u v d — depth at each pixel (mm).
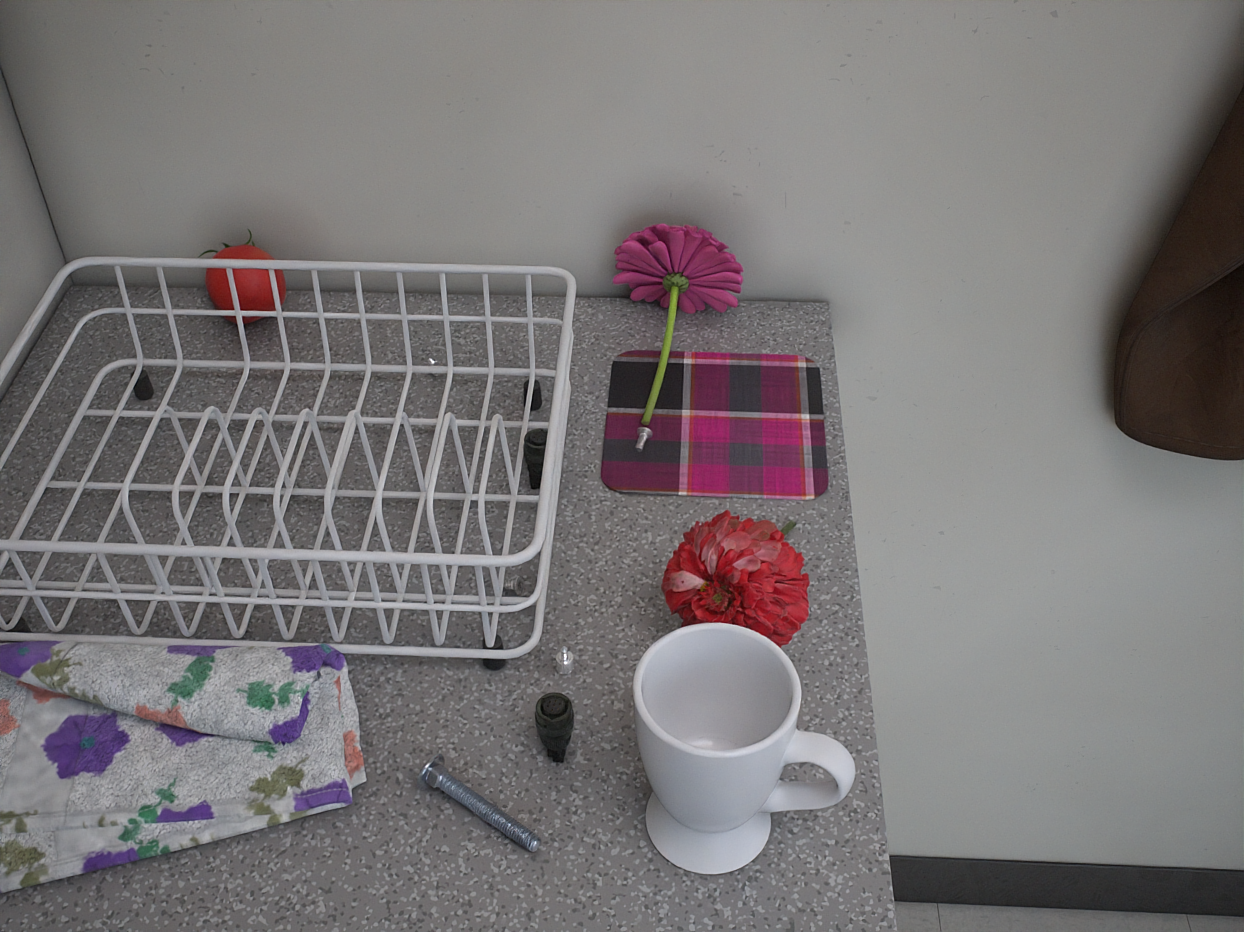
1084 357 1116
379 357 1039
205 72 988
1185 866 1612
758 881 709
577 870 715
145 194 1061
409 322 1072
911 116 980
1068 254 1051
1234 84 950
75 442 971
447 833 732
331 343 1053
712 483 928
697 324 1065
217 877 715
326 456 880
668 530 899
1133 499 1220
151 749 755
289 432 976
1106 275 1062
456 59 970
